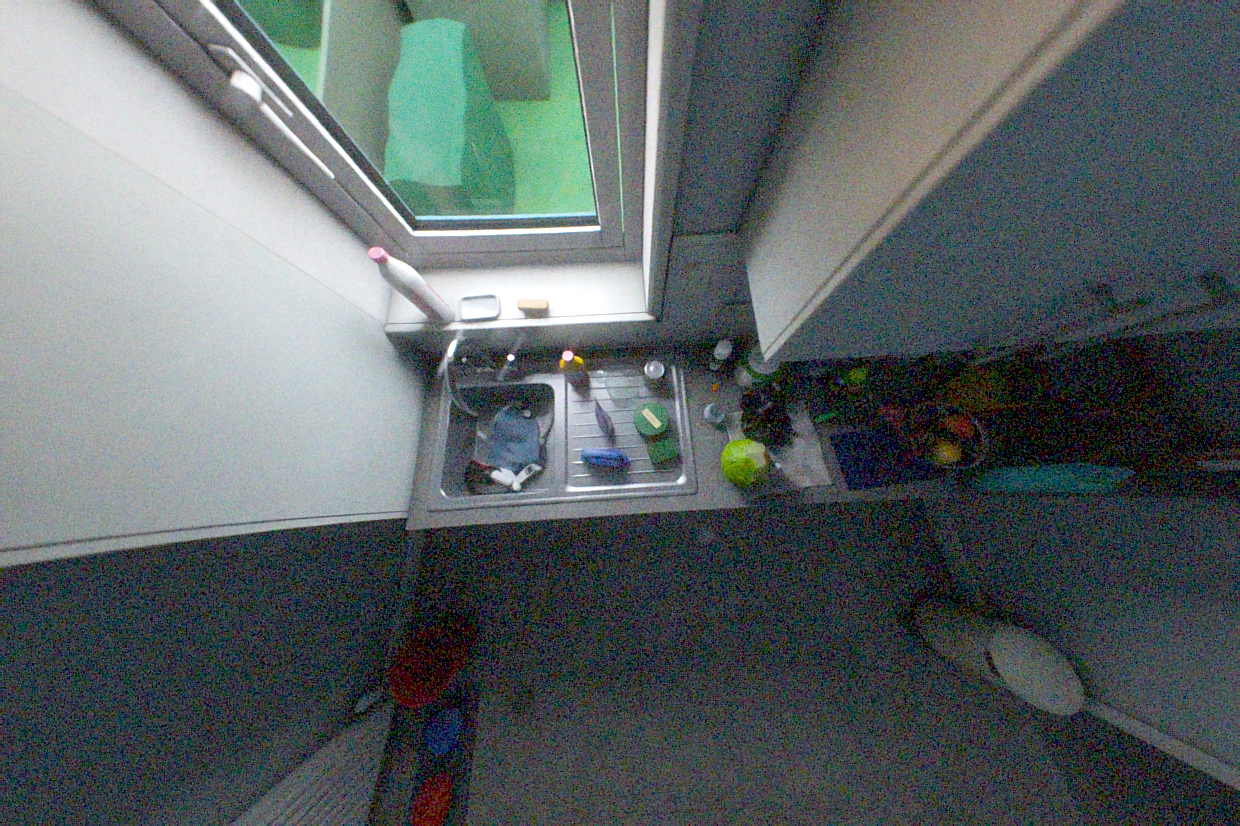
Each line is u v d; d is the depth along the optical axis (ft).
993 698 5.556
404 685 4.966
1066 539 4.598
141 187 1.931
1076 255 1.332
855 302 1.482
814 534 6.179
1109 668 4.506
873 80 1.173
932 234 1.130
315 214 2.727
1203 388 3.701
